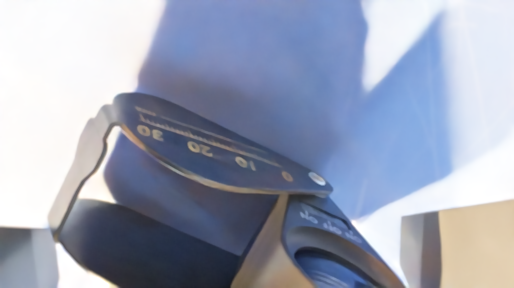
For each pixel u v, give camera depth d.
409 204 0.147
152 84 0.128
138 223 0.134
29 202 0.134
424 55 0.134
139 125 0.109
